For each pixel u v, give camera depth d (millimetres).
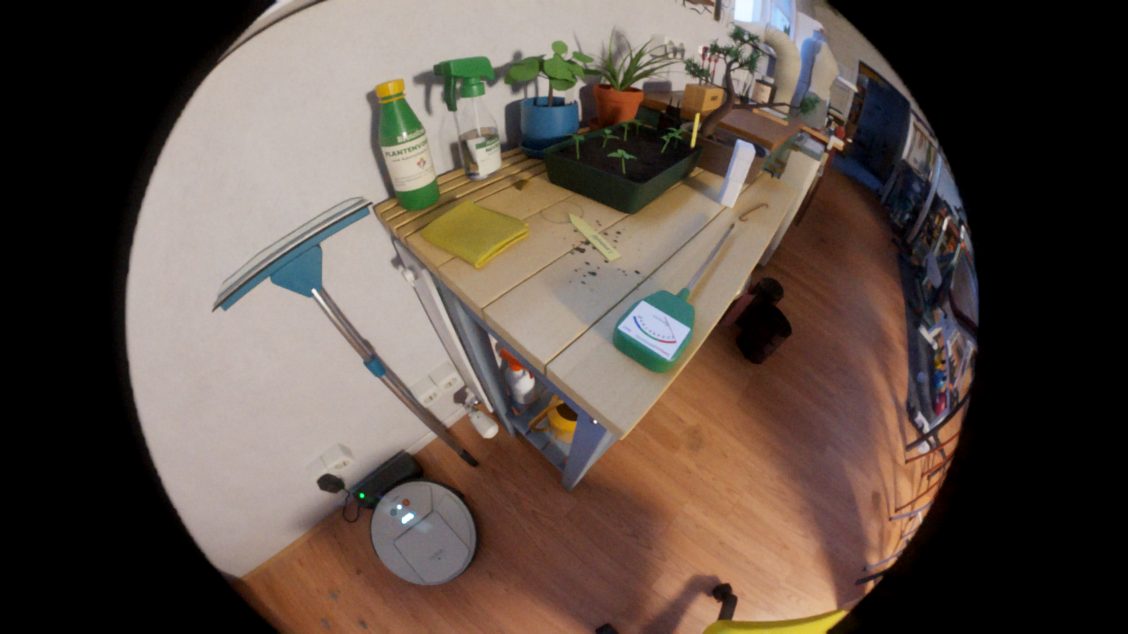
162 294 173
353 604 537
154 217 117
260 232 280
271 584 468
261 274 282
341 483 591
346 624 472
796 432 908
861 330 1201
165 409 201
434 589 627
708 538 718
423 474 860
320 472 550
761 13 880
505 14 313
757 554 654
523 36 362
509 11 312
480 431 771
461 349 561
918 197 1590
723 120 515
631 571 676
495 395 658
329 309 377
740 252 314
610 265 295
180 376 232
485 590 640
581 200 372
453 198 383
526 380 678
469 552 657
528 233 324
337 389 530
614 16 424
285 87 196
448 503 736
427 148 319
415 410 592
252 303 315
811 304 1316
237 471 382
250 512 438
